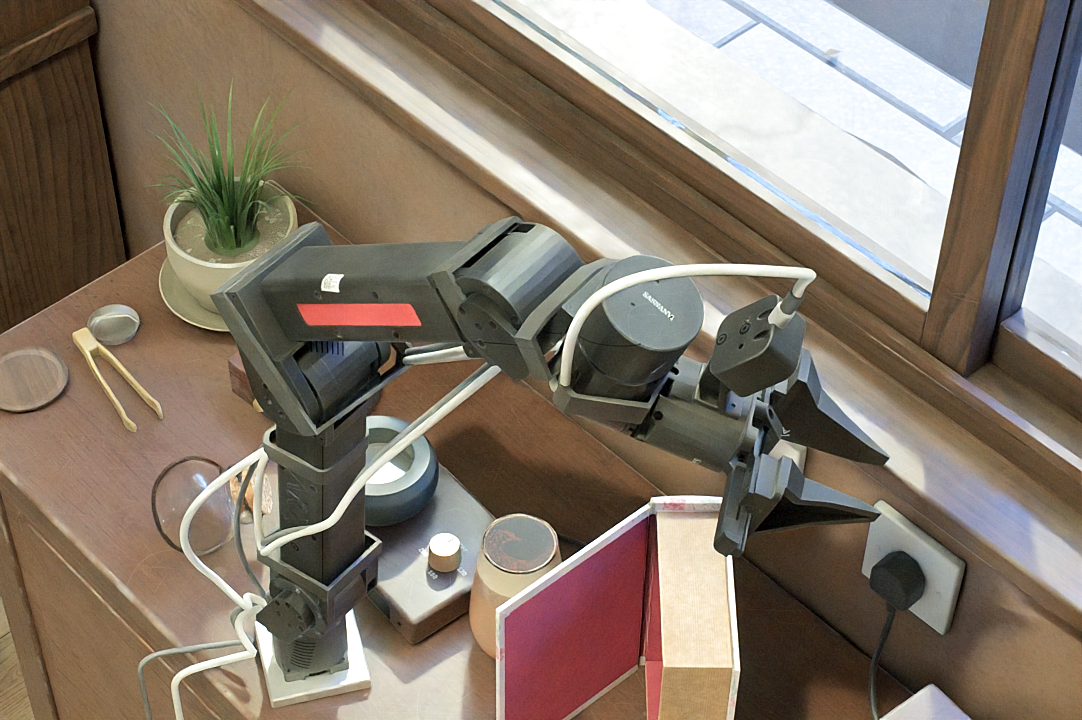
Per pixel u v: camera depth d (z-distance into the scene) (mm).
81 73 2402
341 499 1613
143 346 2063
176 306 2079
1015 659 1686
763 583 1877
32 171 2432
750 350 1241
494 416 2006
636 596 1734
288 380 1481
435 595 1821
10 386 2021
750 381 1251
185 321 2086
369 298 1386
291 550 1668
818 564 1830
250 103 2197
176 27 2238
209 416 2003
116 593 1883
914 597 1703
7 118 2362
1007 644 1684
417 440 1871
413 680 1806
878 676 1812
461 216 1990
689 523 1663
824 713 1787
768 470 1284
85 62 2397
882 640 1761
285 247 1492
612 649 1759
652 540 1698
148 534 1909
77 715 2288
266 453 1585
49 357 2045
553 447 1981
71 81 2398
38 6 2303
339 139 2093
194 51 2234
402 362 1554
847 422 1342
